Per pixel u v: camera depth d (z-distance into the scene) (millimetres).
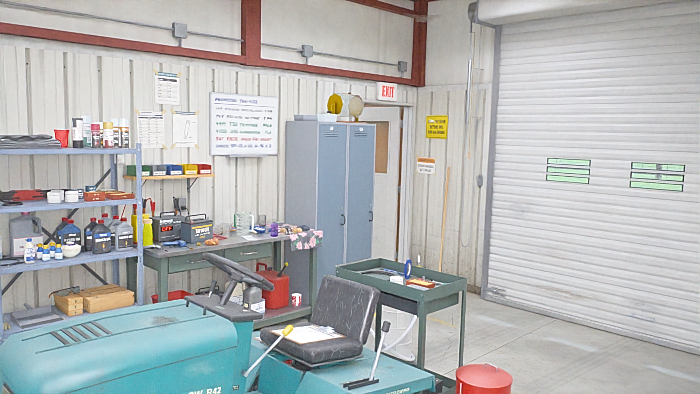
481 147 5952
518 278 5634
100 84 3992
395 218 6720
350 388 2437
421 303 3079
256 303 4540
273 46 4971
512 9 5145
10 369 1816
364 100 5876
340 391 2438
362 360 2876
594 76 5043
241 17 4751
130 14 4088
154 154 4312
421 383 2708
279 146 5166
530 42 5463
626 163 4873
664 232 4684
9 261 3462
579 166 5165
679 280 4620
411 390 2655
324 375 2578
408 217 6605
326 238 5077
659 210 4706
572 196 5217
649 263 4770
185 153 4495
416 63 6356
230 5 4670
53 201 3472
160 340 2002
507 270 5716
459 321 5179
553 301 5388
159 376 1965
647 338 4770
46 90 3734
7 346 1944
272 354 2830
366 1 5689
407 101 6399
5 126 3586
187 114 4472
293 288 5237
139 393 1919
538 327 5073
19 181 3672
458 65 6091
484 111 5911
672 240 4649
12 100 3599
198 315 2273
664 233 4684
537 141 5452
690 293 4568
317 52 5332
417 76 6379
